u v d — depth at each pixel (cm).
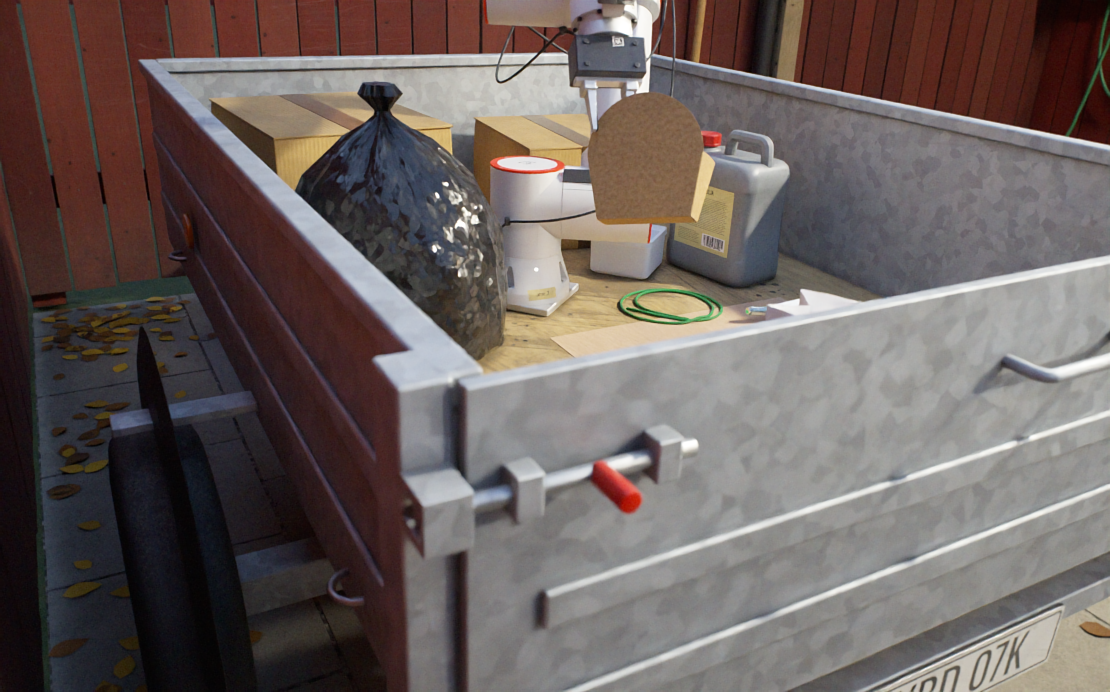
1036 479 82.0
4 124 245.6
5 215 233.3
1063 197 128.1
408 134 122.0
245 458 196.9
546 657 59.5
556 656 59.9
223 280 121.1
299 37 273.9
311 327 78.4
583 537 57.0
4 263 199.9
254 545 169.0
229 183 103.9
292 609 153.3
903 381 67.0
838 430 65.4
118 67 253.5
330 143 141.7
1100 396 82.0
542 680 60.1
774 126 176.9
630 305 150.7
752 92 180.8
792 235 177.5
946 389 70.0
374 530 70.4
